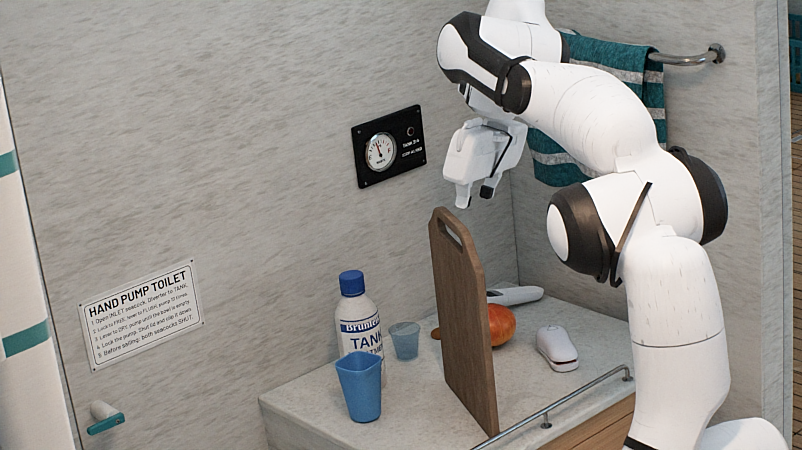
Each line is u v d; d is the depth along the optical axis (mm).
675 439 1627
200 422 2349
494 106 2076
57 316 2129
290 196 2371
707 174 1683
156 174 2191
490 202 2681
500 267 2737
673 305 1597
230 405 2382
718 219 1680
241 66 2251
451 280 2216
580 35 2384
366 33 2401
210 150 2247
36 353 1288
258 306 2377
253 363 2396
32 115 2030
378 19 2411
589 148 1694
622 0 2341
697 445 1630
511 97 1817
